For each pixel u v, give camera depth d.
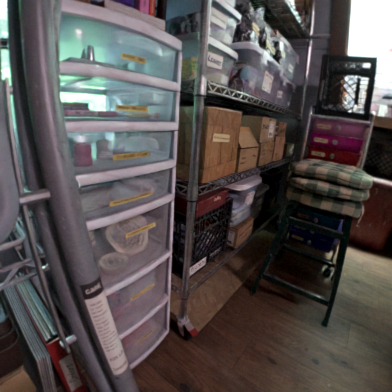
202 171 0.632
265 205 1.415
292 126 1.599
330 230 0.845
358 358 0.709
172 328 0.863
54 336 0.345
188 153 0.652
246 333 0.854
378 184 1.377
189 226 0.664
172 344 0.792
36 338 0.347
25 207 0.142
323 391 0.606
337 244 1.136
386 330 0.819
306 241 1.269
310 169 0.826
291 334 0.845
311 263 1.342
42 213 0.163
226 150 0.716
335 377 0.649
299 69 1.462
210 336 0.836
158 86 0.474
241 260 1.341
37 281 0.783
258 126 0.923
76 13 0.301
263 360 0.737
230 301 1.025
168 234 0.680
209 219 1.074
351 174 0.768
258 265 1.309
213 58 0.604
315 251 1.480
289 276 1.216
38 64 0.124
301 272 1.253
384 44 1.608
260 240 1.586
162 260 0.662
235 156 0.779
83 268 0.160
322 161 1.021
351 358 0.713
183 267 0.722
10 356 0.264
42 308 0.396
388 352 0.714
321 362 0.713
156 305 0.712
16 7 0.128
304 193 0.867
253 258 1.367
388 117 1.288
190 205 0.641
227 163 0.741
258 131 0.928
